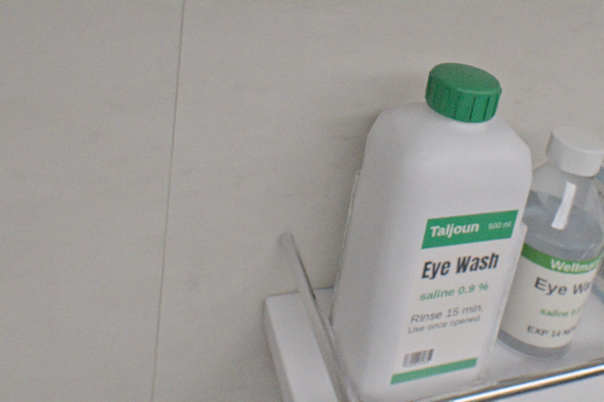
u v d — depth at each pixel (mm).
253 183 344
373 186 300
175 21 297
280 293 377
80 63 288
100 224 319
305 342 343
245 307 371
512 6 365
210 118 321
